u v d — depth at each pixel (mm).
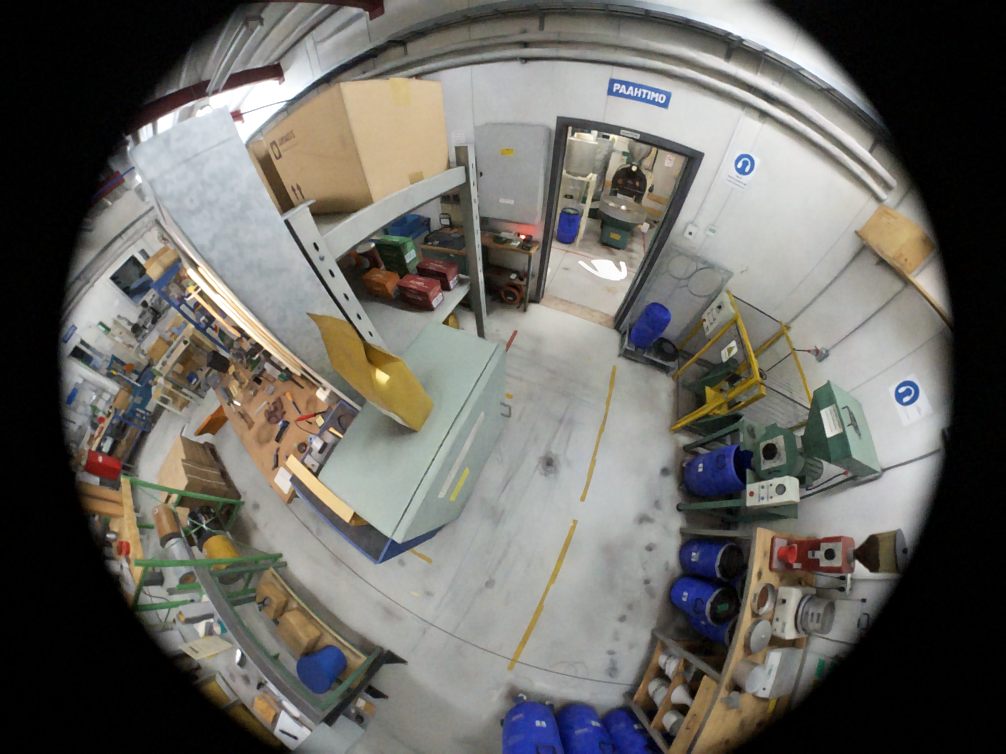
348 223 278
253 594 915
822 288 997
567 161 2751
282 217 183
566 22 596
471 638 1072
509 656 989
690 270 1731
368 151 272
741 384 1203
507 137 1362
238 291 157
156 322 1885
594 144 2409
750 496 894
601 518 1608
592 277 3363
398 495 338
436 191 420
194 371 2027
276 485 907
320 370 309
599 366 2442
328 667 567
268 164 317
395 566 1360
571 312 2893
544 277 2716
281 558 1204
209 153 68
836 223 623
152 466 1206
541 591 1299
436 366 484
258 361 1379
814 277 1003
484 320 972
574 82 955
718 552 1006
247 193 122
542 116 1249
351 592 1178
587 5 429
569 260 3615
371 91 203
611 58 695
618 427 2055
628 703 600
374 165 298
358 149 255
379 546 740
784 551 592
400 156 333
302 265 224
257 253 163
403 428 406
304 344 268
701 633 818
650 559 1371
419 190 376
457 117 1422
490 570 1396
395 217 358
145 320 1713
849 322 733
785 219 911
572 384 2317
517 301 2849
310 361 286
